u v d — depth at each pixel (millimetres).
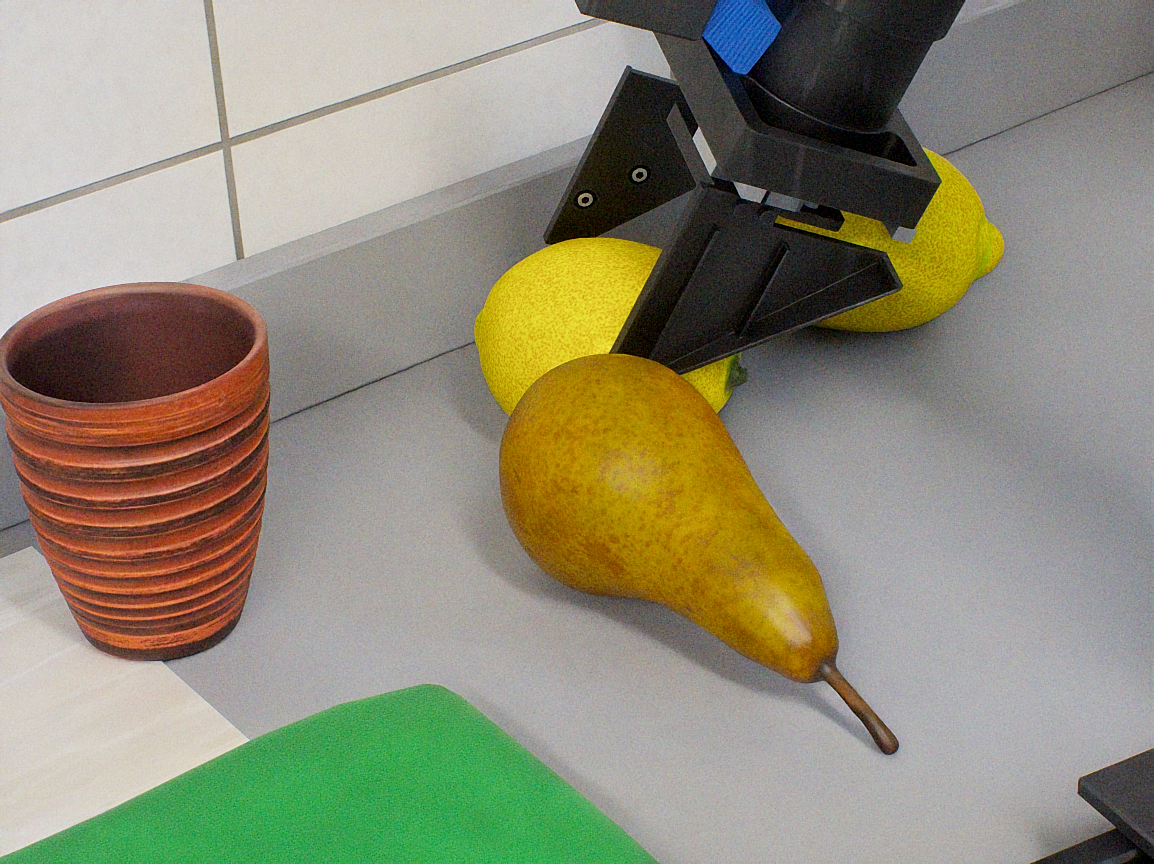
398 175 939
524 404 795
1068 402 904
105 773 744
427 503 866
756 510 760
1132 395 907
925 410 904
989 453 877
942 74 1067
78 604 782
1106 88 1137
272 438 909
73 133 848
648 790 727
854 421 900
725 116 796
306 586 826
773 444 889
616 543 768
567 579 795
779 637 741
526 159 961
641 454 764
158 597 771
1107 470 864
